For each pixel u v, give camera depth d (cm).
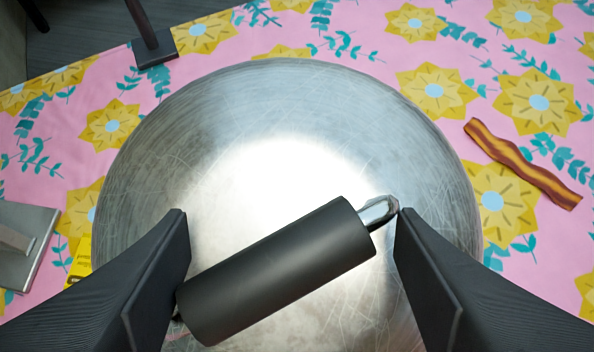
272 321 14.0
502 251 44.6
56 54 165.7
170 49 58.5
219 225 14.1
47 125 55.1
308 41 59.5
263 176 14.2
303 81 15.9
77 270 44.9
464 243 15.9
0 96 58.1
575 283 42.7
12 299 44.3
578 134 50.9
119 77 58.2
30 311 7.1
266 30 60.9
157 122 15.9
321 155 14.3
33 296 44.4
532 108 52.8
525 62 56.4
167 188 14.4
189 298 9.9
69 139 53.8
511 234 45.4
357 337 14.1
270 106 15.1
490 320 7.2
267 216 14.2
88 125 54.6
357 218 10.0
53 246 47.0
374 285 14.2
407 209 12.0
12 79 148.3
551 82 54.7
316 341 14.1
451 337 8.0
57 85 58.3
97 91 57.3
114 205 15.5
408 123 16.1
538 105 53.0
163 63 59.0
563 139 50.6
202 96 15.9
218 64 58.3
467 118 52.5
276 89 15.6
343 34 59.9
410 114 16.4
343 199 10.4
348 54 58.1
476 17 60.6
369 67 56.8
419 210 14.9
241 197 14.2
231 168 14.2
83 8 178.1
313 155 14.3
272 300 10.0
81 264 45.2
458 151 50.4
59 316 7.0
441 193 15.6
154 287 9.0
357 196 14.3
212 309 9.8
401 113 16.2
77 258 45.7
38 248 46.0
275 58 17.2
